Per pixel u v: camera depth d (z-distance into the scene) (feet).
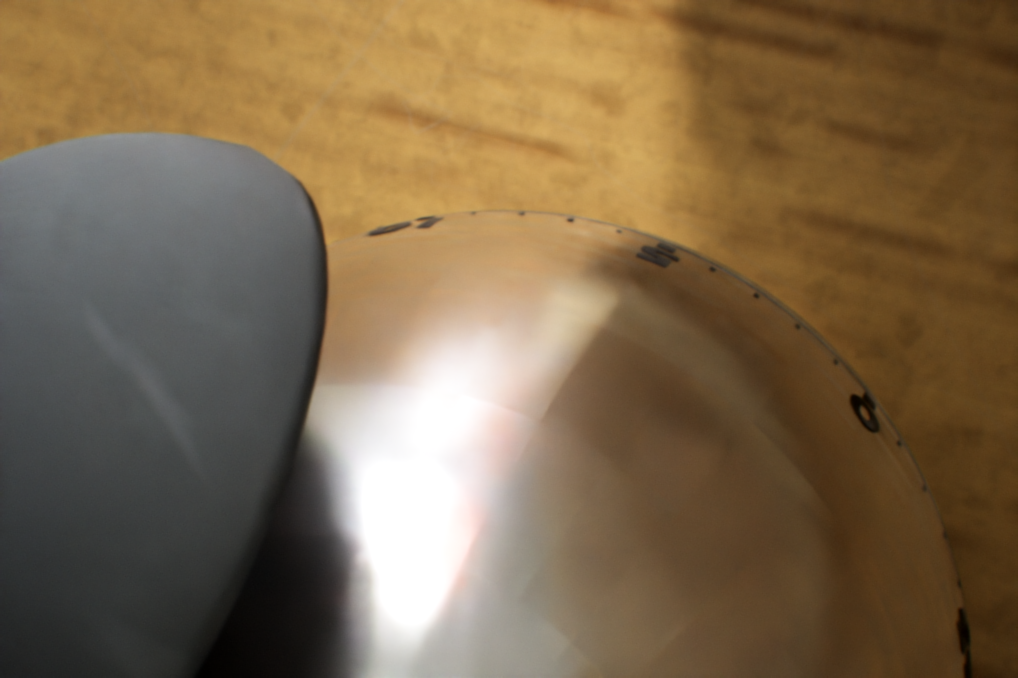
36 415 0.217
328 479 0.275
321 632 0.259
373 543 0.266
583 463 0.281
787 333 0.350
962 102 0.448
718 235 0.466
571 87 0.469
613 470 0.282
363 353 0.299
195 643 0.214
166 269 0.230
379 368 0.294
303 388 0.227
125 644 0.211
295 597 0.263
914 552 0.329
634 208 0.470
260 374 0.224
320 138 0.486
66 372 0.219
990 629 0.463
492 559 0.266
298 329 0.231
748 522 0.289
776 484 0.300
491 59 0.473
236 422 0.220
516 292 0.317
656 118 0.465
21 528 0.212
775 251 0.463
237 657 0.260
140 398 0.218
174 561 0.213
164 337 0.223
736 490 0.292
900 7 0.449
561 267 0.330
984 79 0.446
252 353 0.225
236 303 0.229
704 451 0.294
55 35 0.499
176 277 0.229
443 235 0.347
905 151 0.453
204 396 0.220
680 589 0.274
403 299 0.314
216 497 0.216
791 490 0.302
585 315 0.313
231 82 0.490
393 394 0.288
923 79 0.450
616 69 0.466
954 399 0.458
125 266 0.229
